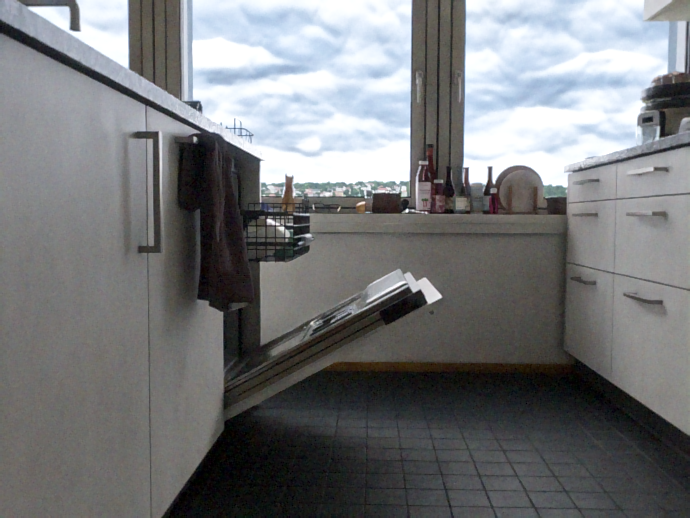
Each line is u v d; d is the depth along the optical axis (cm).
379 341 301.2
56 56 85.4
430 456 193.2
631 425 223.3
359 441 205.9
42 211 81.9
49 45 80.3
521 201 304.3
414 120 326.5
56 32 82.0
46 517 83.5
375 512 156.2
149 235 121.0
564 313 296.7
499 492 168.0
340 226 296.8
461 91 324.9
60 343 86.9
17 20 73.0
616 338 233.3
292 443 203.8
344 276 300.0
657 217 200.3
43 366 82.4
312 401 250.7
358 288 300.1
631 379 219.5
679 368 185.3
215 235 139.2
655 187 201.9
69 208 89.2
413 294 179.8
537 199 299.0
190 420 149.2
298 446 201.3
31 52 79.0
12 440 75.4
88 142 95.0
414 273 298.8
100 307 99.6
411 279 211.7
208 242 147.2
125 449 110.1
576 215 267.4
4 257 73.5
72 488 90.7
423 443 204.4
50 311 84.1
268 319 302.4
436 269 298.4
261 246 190.3
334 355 181.1
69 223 89.2
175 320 137.3
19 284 76.7
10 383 74.9
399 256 298.6
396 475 178.8
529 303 297.8
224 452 195.7
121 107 107.3
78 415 92.4
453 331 299.7
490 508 158.7
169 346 133.4
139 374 116.5
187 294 146.0
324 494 166.5
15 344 75.9
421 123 326.5
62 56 85.4
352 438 208.7
